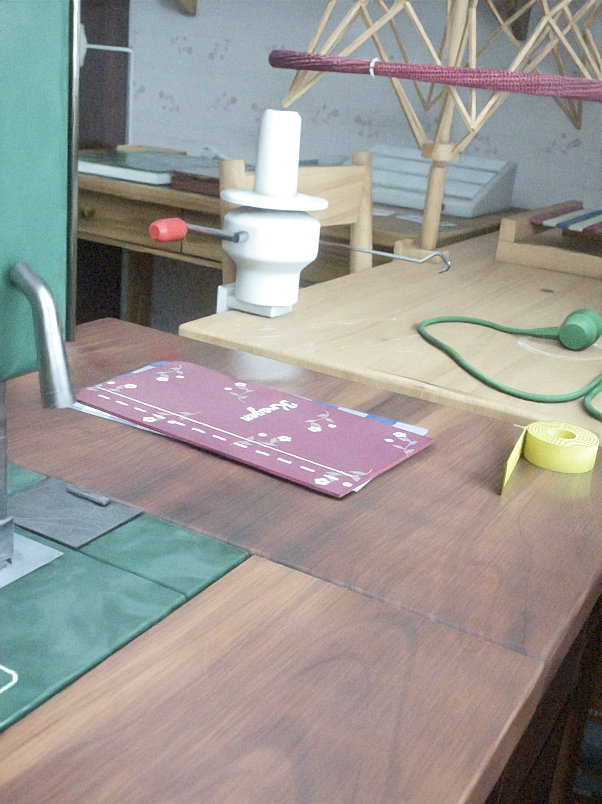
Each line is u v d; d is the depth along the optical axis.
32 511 0.439
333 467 0.512
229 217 0.863
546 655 0.370
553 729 0.587
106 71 2.219
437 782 0.296
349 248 0.913
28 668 0.329
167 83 2.258
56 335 0.327
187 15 2.185
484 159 1.832
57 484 0.468
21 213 0.328
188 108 2.247
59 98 0.330
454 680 0.348
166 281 2.408
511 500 0.504
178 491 0.475
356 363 0.781
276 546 0.431
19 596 0.371
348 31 2.003
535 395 0.728
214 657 0.347
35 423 0.541
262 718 0.317
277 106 2.130
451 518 0.476
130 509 0.450
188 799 0.280
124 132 2.325
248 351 0.812
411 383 0.746
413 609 0.392
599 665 1.735
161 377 0.626
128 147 2.154
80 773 0.286
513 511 0.491
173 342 0.718
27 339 0.345
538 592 0.414
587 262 1.241
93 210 1.789
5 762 0.287
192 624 0.366
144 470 0.495
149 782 0.285
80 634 0.351
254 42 2.118
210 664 0.343
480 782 0.306
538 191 1.891
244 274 0.879
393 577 0.415
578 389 0.772
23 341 0.344
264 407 0.591
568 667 0.576
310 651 0.356
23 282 0.325
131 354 0.680
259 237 0.844
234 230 0.856
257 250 0.849
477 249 1.372
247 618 0.373
